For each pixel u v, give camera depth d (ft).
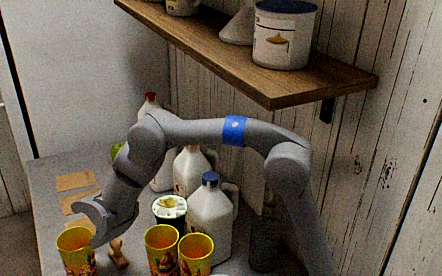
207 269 2.745
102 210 2.300
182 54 4.502
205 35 2.675
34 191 3.878
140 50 4.684
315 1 2.331
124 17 4.403
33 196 3.807
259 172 3.432
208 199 2.774
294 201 1.799
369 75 2.027
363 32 2.053
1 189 6.861
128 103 4.952
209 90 4.027
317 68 2.108
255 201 3.630
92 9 4.200
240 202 3.800
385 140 2.082
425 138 1.860
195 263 2.642
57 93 4.460
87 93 4.630
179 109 5.034
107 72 4.621
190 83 4.480
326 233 2.746
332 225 2.663
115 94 4.807
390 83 1.971
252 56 2.198
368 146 2.202
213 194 2.792
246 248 3.261
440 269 1.958
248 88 1.885
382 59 1.982
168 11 3.224
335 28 2.233
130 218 2.492
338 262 2.695
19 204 7.164
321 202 2.725
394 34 1.886
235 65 2.120
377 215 2.259
